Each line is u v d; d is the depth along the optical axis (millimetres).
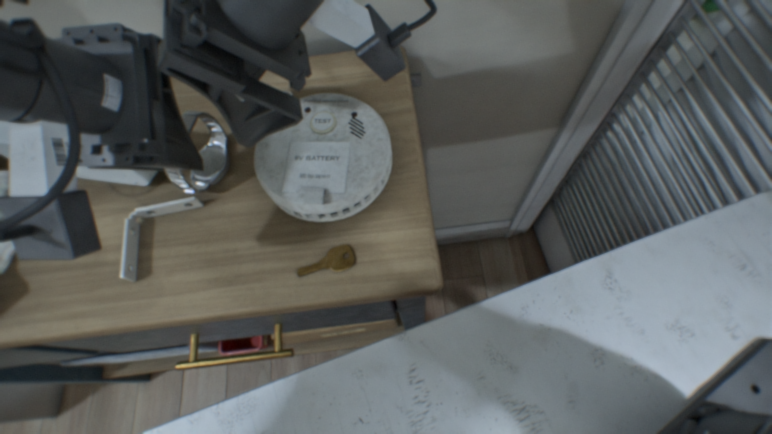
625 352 309
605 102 651
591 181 824
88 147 287
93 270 387
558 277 335
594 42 535
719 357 304
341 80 459
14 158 243
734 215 346
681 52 529
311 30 468
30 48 220
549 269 1167
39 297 379
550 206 1047
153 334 414
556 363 309
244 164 423
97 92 258
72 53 247
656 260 335
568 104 656
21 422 1093
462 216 1059
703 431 262
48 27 428
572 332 317
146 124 286
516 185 920
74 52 250
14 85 213
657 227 741
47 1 402
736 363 301
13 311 376
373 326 878
